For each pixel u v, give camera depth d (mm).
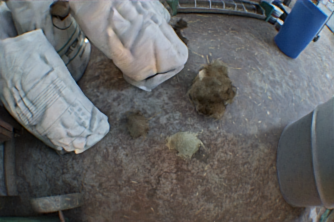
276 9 1215
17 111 366
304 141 498
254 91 871
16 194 433
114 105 760
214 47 1018
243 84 887
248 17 1379
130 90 807
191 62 929
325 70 1213
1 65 258
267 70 980
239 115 785
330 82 1114
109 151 654
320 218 434
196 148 672
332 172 279
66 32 581
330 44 1968
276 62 1047
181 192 596
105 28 494
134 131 658
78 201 423
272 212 535
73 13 442
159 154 668
